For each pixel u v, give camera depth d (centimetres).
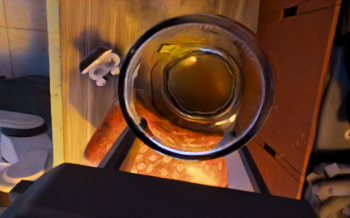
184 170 30.0
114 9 33.7
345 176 26.1
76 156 40.8
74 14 33.4
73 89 36.9
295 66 26.6
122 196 6.3
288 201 7.0
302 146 25.8
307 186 28.8
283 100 29.4
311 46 23.7
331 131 26.9
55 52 34.7
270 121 33.1
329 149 27.8
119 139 10.9
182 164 29.6
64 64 35.5
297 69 26.2
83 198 6.0
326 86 26.0
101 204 5.9
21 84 82.0
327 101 25.7
